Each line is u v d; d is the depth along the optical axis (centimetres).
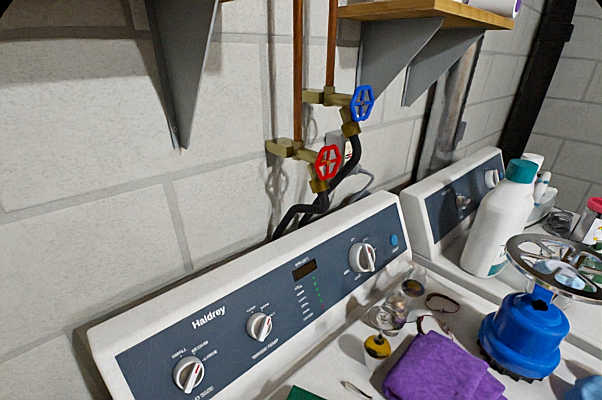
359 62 65.5
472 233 69.6
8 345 39.3
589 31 135.6
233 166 53.9
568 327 42.4
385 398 44.0
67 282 41.8
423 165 101.1
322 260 56.6
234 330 44.7
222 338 43.4
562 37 134.3
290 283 51.7
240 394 45.3
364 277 64.0
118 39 35.3
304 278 53.7
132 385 35.9
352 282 61.6
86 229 41.0
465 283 71.9
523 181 62.4
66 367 46.5
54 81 32.7
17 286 37.7
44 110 33.1
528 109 154.2
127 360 35.7
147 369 37.0
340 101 51.2
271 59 50.8
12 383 41.4
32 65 30.9
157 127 42.3
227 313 44.1
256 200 60.9
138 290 50.2
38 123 33.1
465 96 87.5
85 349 47.7
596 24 132.1
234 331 44.7
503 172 113.8
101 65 35.1
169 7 33.1
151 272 50.7
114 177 40.9
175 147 44.7
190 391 37.5
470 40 67.5
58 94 33.4
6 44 28.6
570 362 49.2
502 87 144.1
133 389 35.9
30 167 34.1
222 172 52.7
